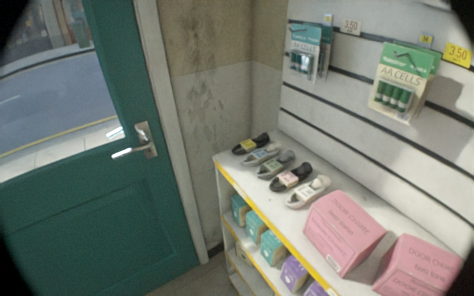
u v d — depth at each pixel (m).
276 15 0.655
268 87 0.813
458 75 0.315
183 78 0.724
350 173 0.595
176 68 0.695
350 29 0.455
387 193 0.515
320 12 0.500
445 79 0.337
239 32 0.753
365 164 0.545
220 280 1.304
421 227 0.464
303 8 0.535
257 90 0.877
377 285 0.352
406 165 0.453
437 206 0.416
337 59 0.511
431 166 0.406
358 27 0.438
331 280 0.390
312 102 0.625
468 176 0.351
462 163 0.351
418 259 0.313
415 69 0.317
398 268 0.308
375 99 0.385
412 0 0.333
